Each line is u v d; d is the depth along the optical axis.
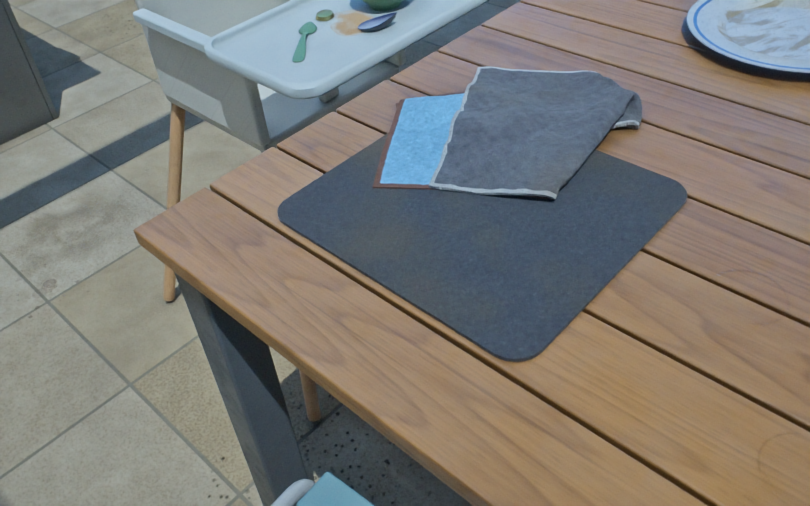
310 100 1.342
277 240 0.750
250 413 0.930
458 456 0.541
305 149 0.877
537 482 0.520
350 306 0.669
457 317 0.642
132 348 1.676
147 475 1.417
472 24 2.841
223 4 1.424
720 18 1.026
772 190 0.747
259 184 0.829
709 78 0.927
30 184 2.232
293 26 1.175
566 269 0.677
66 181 2.229
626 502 0.503
